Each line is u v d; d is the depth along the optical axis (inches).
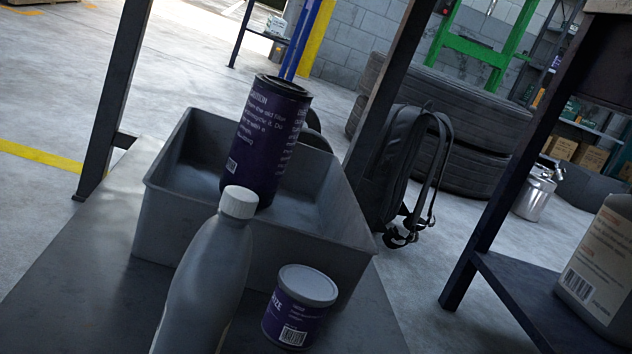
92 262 27.48
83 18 141.46
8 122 61.18
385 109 50.49
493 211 54.62
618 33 46.63
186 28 204.34
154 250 29.19
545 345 41.54
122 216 33.09
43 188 50.17
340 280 31.00
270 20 172.45
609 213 48.87
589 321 47.48
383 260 64.74
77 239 28.91
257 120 37.97
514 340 57.70
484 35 216.19
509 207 54.62
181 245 29.21
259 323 27.99
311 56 193.49
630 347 46.19
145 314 25.23
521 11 203.15
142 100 90.13
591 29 48.93
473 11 212.35
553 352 40.50
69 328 22.53
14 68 80.36
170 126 82.56
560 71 50.98
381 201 67.83
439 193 108.02
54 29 115.79
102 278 26.55
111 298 25.38
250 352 25.52
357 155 51.84
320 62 213.24
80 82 86.39
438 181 73.15
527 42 218.98
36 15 122.41
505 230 100.22
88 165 49.45
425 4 47.46
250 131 38.34
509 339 57.47
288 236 29.55
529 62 220.09
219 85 126.34
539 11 215.04
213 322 16.69
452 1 193.56
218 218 18.99
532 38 218.61
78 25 130.01
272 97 37.29
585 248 50.36
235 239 18.08
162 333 17.11
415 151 73.30
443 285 64.50
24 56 88.21
